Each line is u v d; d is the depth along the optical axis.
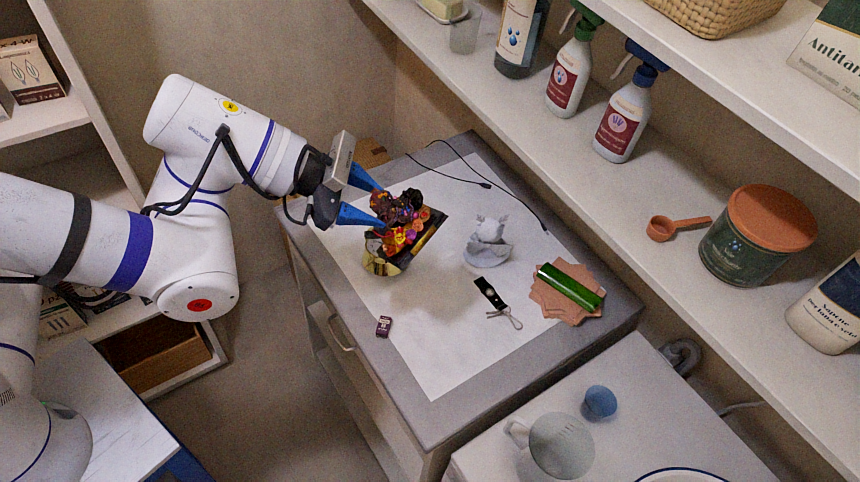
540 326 1.211
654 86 1.023
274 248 2.182
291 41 1.558
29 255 0.563
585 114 1.053
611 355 1.219
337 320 1.354
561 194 0.937
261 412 1.922
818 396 0.737
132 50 1.330
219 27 1.411
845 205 0.827
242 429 1.882
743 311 0.810
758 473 1.091
